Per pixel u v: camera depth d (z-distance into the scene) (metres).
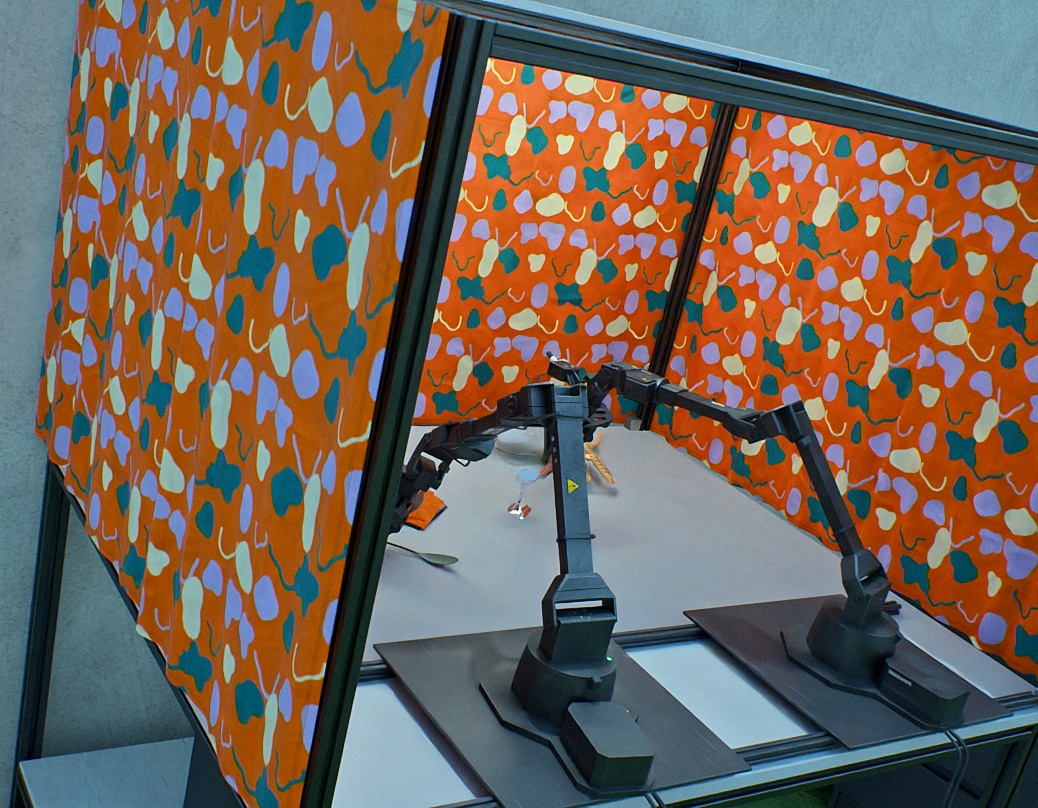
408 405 1.149
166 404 1.628
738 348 2.745
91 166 1.919
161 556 1.613
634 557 2.257
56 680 2.486
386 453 1.157
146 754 2.516
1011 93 3.446
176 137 1.584
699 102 2.727
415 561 2.045
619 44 2.502
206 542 1.488
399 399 1.149
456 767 1.538
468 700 1.637
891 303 2.399
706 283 2.831
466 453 1.923
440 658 1.722
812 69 2.483
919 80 3.215
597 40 2.473
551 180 2.609
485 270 2.598
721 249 2.780
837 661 1.930
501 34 1.049
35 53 2.008
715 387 2.806
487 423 1.816
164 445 1.583
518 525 2.276
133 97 1.760
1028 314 2.153
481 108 2.445
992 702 1.970
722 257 2.773
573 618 1.614
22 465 2.270
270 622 1.329
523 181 2.569
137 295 1.710
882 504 2.404
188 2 1.555
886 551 2.398
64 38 2.024
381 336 1.111
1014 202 2.171
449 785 1.501
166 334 1.614
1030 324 2.148
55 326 2.096
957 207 2.277
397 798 1.455
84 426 1.955
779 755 1.715
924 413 2.332
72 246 1.980
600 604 2.048
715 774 1.603
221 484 1.450
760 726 1.794
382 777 1.486
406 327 1.114
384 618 1.846
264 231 1.343
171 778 2.463
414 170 1.062
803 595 2.265
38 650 2.340
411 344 1.132
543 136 2.555
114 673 2.556
